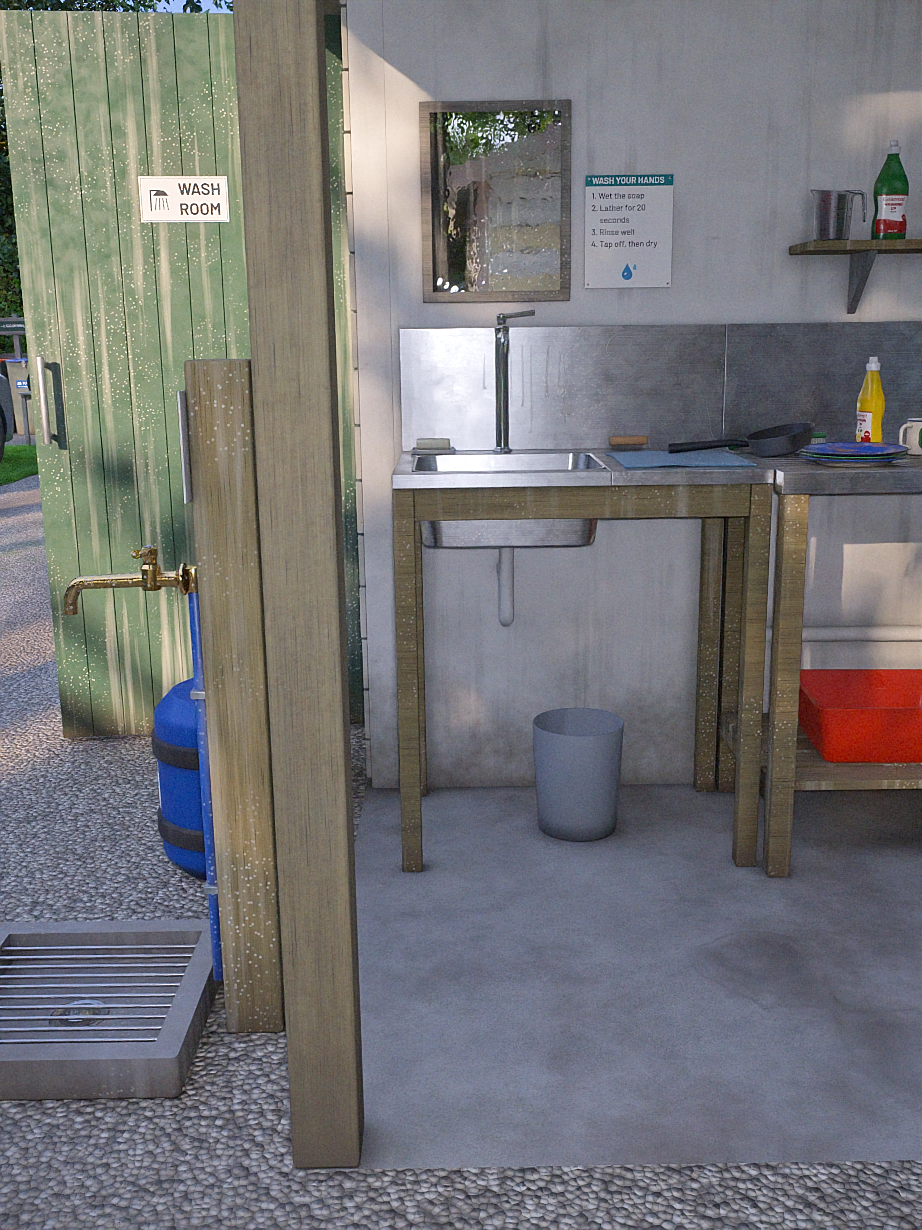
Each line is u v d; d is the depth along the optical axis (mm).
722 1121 1829
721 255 2897
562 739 2780
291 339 1473
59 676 3559
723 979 2230
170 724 2582
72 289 3324
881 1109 1852
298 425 1497
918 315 2931
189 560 3526
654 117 2826
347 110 2820
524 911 2505
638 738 3171
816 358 2939
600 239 2881
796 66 2803
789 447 2730
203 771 2010
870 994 2173
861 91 2816
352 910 1680
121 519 3478
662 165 2850
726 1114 1845
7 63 3182
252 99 1411
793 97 2818
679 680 3136
